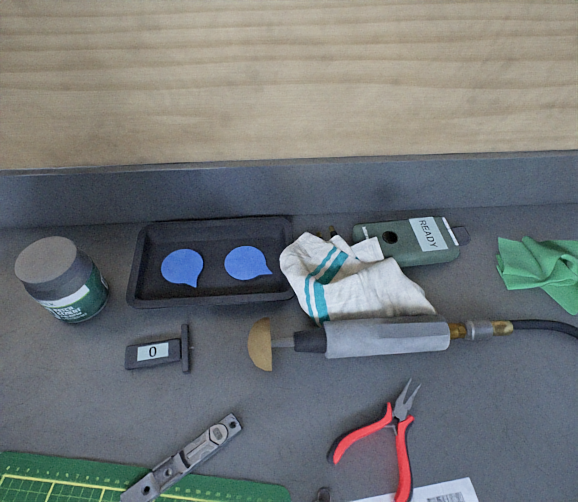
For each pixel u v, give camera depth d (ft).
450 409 1.337
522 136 1.622
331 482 1.196
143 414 1.302
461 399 1.359
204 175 1.607
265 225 1.753
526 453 1.260
